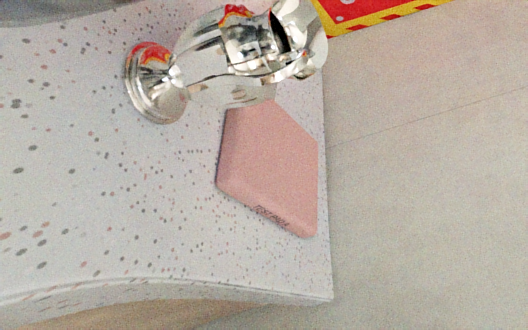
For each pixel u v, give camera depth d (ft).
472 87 1.590
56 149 0.621
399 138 1.530
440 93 1.600
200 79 0.738
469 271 1.262
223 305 1.155
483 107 1.539
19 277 0.575
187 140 0.874
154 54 0.812
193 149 0.883
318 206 1.359
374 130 1.564
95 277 0.631
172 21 0.937
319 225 1.326
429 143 1.500
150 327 1.105
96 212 0.645
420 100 1.598
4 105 0.593
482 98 1.559
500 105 1.532
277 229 1.096
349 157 1.524
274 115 1.158
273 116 1.151
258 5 1.369
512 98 1.539
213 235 0.859
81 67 0.684
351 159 1.518
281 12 0.859
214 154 0.946
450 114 1.546
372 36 1.803
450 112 1.550
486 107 1.537
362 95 1.654
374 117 1.593
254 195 0.968
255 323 1.273
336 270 1.324
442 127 1.524
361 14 1.753
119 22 0.783
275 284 1.008
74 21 0.697
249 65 0.763
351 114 1.617
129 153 0.721
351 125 1.591
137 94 0.757
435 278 1.267
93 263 0.630
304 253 1.187
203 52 0.732
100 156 0.670
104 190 0.662
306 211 1.168
